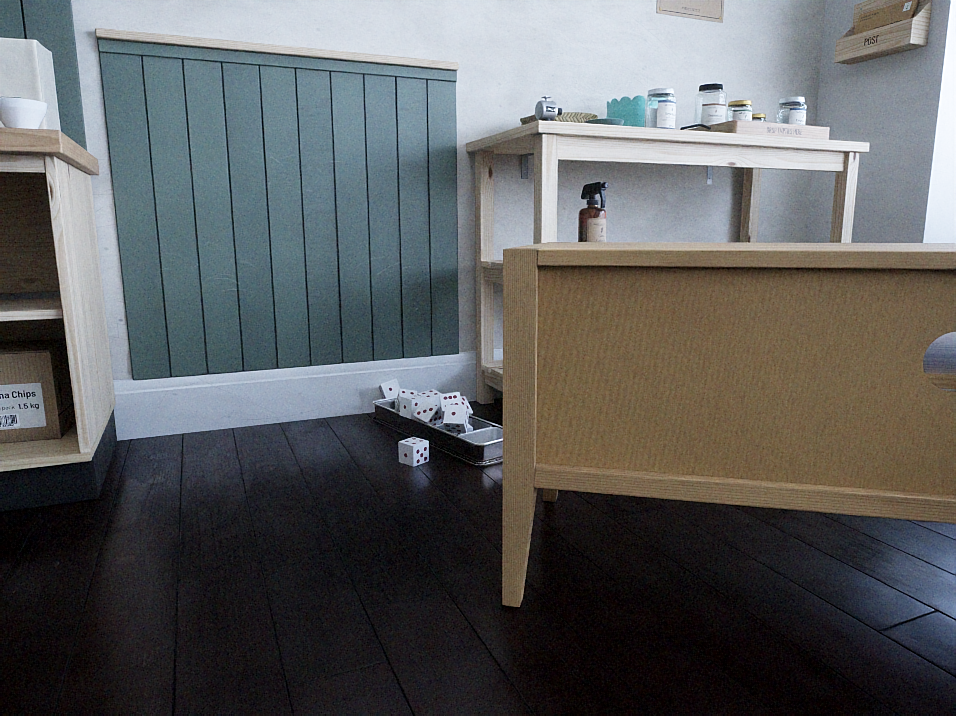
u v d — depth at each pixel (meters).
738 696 0.793
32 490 1.333
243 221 1.804
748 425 0.864
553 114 1.705
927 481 0.825
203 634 0.920
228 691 0.806
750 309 0.837
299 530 1.237
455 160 2.007
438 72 1.935
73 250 1.318
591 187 1.787
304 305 1.906
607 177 2.233
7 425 1.366
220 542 1.191
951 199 2.226
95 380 1.453
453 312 2.089
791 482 0.864
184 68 1.687
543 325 0.903
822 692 0.799
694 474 0.892
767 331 0.837
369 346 2.002
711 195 2.414
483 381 2.107
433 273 2.041
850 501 0.838
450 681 0.823
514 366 0.909
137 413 1.776
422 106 1.940
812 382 0.835
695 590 1.027
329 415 1.983
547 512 1.312
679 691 0.803
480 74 2.001
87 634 0.920
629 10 2.158
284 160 1.818
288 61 1.774
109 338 1.735
